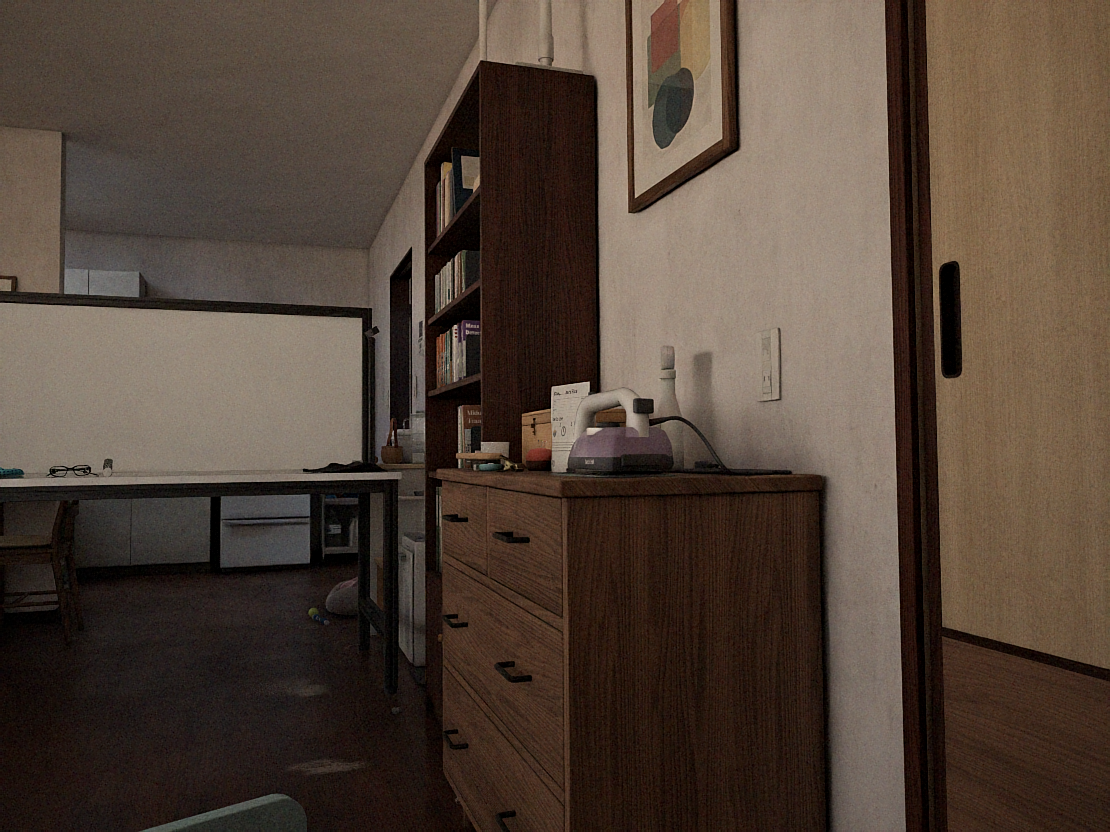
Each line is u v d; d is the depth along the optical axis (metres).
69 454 3.423
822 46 1.349
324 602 4.916
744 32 1.570
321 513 6.992
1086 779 0.921
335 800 2.123
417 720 2.746
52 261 4.485
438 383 2.844
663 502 1.244
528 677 1.342
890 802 1.194
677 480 1.244
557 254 2.200
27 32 3.460
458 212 2.433
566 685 1.193
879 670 1.217
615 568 1.216
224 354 3.632
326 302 7.076
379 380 6.509
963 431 1.085
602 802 1.195
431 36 3.519
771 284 1.481
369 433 3.496
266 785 2.222
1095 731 0.911
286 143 4.723
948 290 1.124
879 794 1.216
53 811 2.075
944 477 1.115
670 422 1.611
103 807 2.095
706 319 1.698
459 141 2.675
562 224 2.208
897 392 1.168
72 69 3.795
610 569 1.214
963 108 1.088
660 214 1.898
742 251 1.572
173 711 2.867
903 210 1.159
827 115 1.336
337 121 4.415
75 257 6.507
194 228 6.492
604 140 2.214
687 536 1.254
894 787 1.187
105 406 3.473
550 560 1.259
